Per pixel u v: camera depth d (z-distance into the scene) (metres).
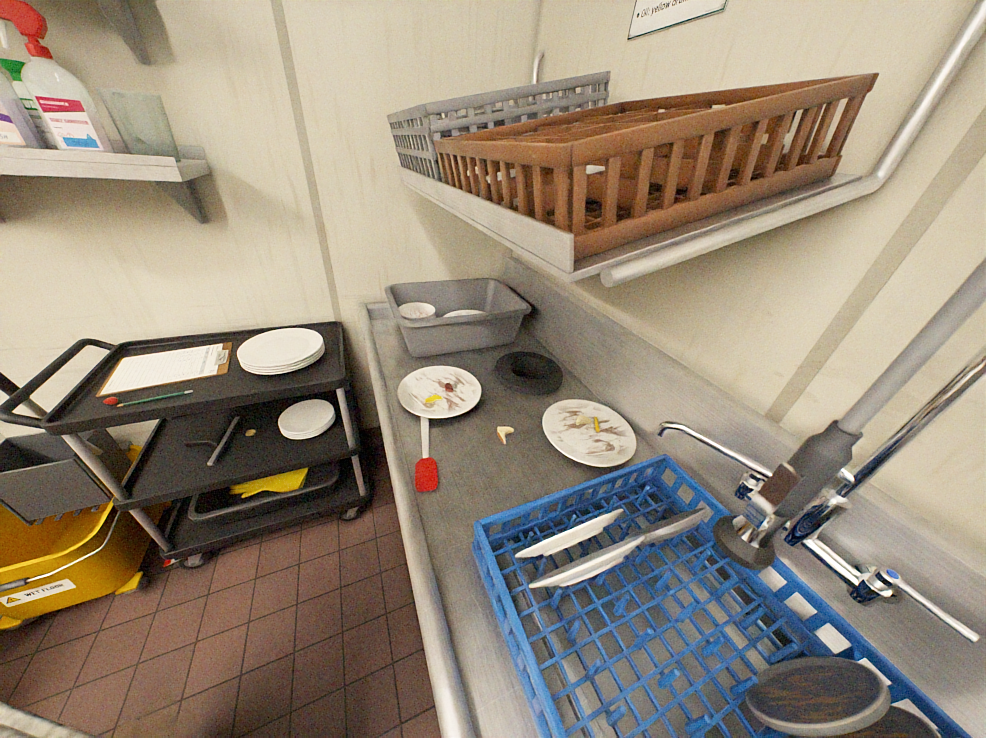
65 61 0.846
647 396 0.923
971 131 0.426
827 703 0.418
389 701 1.070
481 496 0.762
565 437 0.930
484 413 1.004
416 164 0.933
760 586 0.620
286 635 1.190
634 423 0.984
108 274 1.093
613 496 0.774
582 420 0.975
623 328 1.013
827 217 0.565
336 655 1.155
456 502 0.744
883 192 0.503
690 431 0.673
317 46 1.006
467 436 0.918
